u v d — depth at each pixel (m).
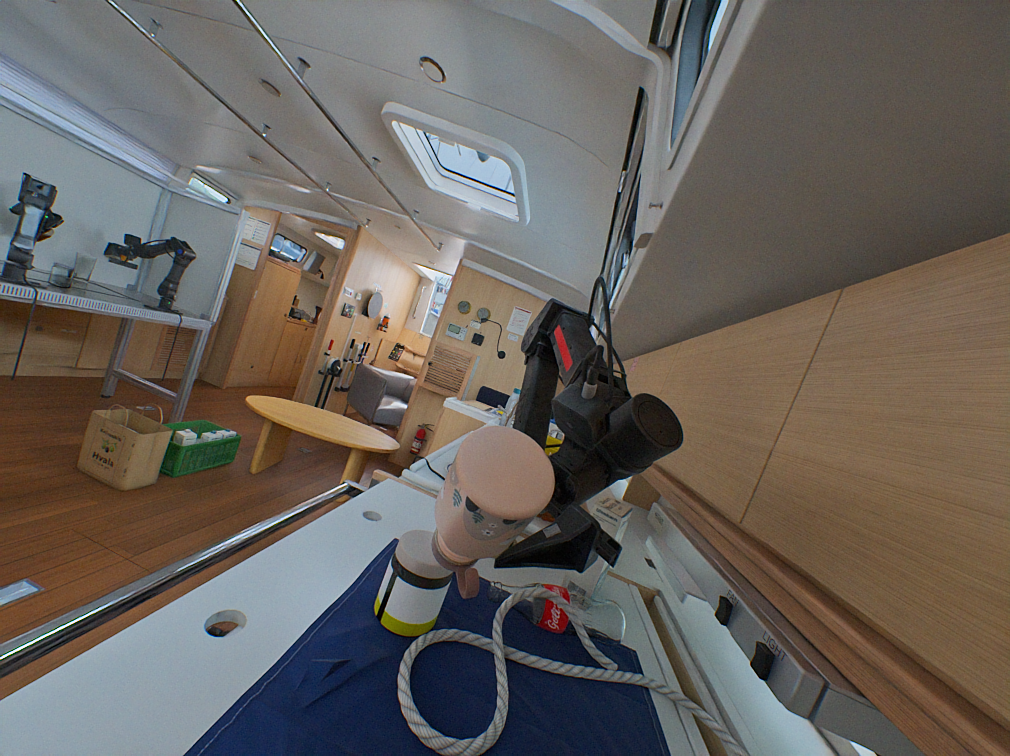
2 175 1.829
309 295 5.432
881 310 0.354
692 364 0.797
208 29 1.363
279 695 0.272
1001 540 0.209
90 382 2.730
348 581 0.413
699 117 0.448
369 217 3.054
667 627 0.580
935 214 0.337
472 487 0.221
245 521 1.841
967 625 0.209
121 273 2.443
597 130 0.994
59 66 2.019
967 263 0.289
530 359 0.673
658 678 0.444
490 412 2.315
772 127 0.368
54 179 2.001
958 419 0.253
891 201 0.353
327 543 0.465
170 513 1.705
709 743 0.411
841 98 0.309
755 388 0.518
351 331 3.883
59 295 1.674
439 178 1.886
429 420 3.328
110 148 2.534
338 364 3.766
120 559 1.375
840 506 0.317
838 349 0.390
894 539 0.264
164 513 1.691
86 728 0.217
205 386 3.549
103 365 2.836
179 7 1.301
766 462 0.436
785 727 0.432
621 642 0.486
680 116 0.591
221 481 2.103
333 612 0.363
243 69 1.538
